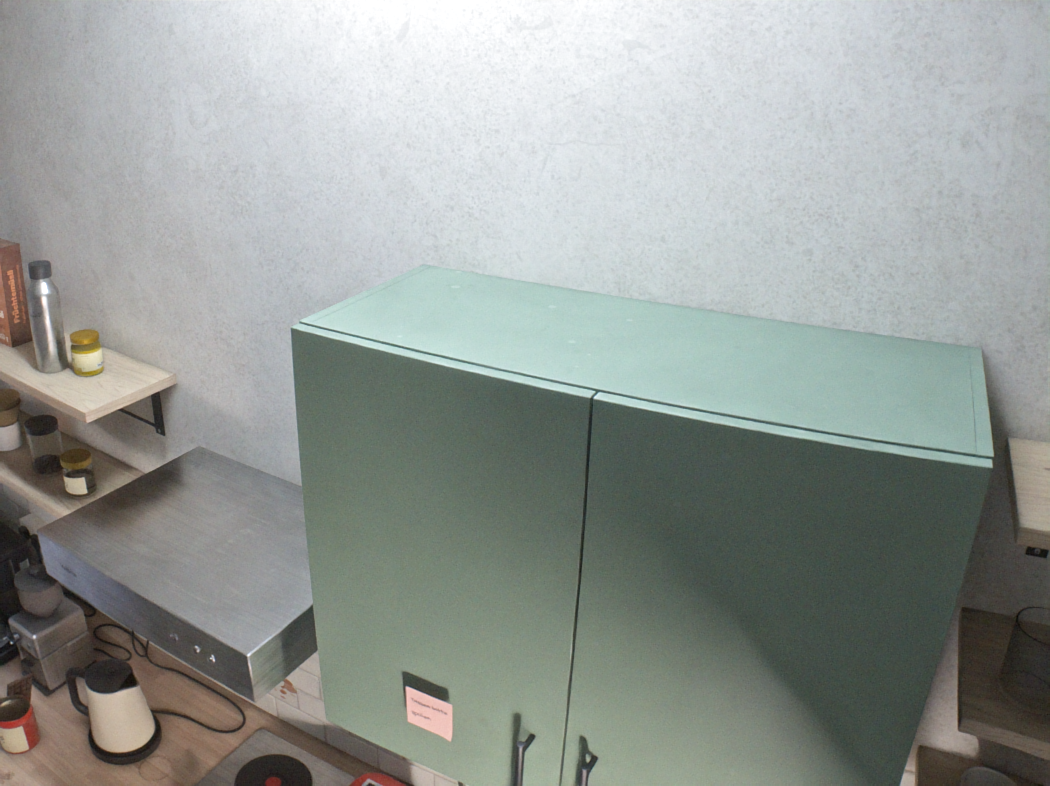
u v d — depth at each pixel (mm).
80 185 1830
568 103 1206
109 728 1627
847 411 821
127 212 1753
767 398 865
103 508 1487
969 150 940
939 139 958
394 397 1026
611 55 1162
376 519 1080
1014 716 806
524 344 1035
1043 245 907
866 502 751
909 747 753
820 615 790
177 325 1729
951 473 704
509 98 1252
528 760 1028
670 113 1133
